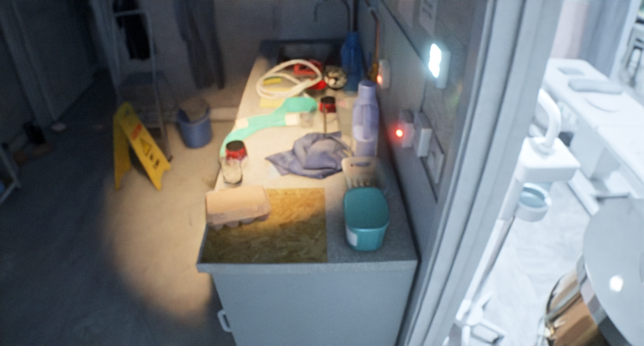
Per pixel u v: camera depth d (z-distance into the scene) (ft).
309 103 5.437
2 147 9.150
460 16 2.379
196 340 5.826
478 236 2.895
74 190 8.817
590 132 8.333
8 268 6.756
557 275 6.654
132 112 8.340
